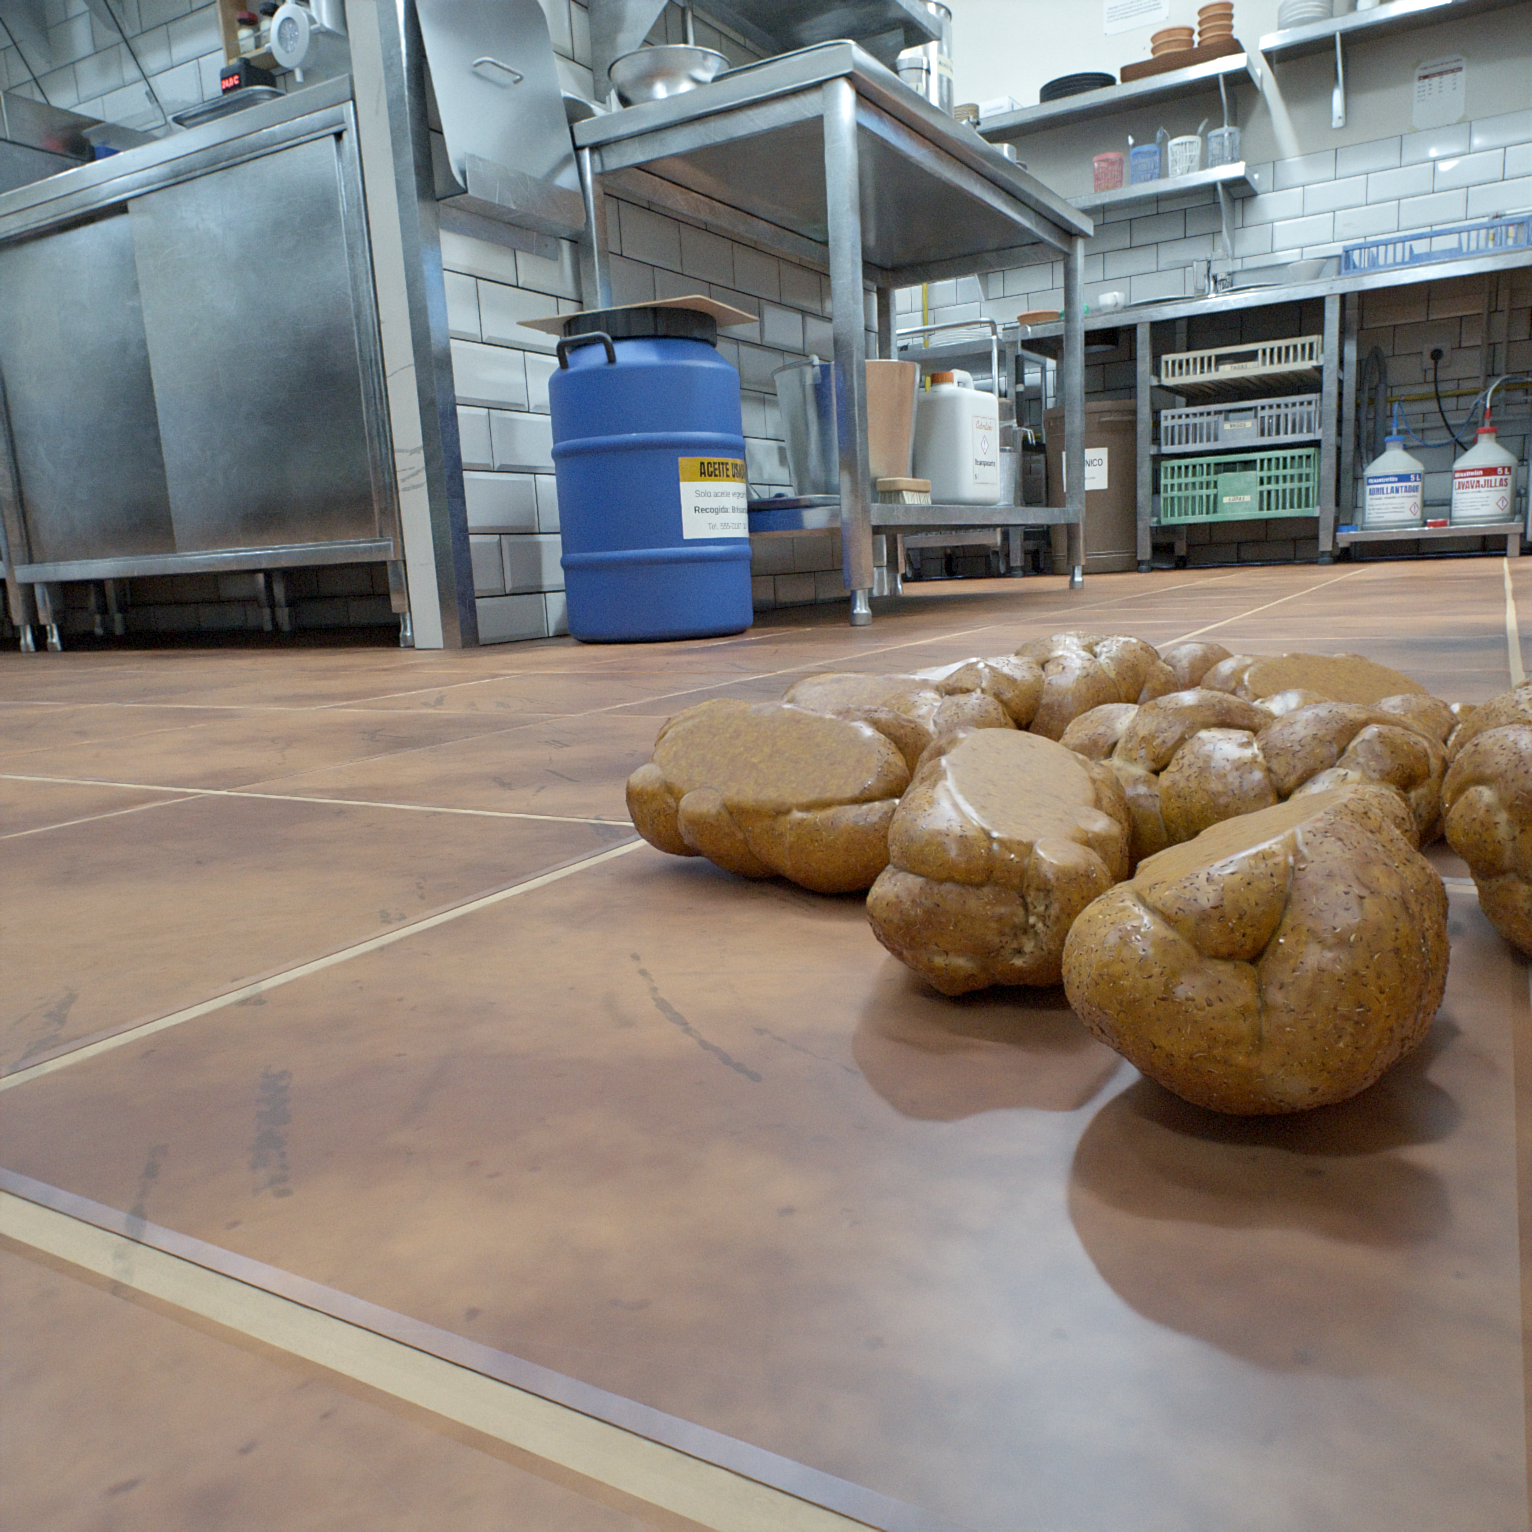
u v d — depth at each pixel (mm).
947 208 2644
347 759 822
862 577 2009
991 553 4556
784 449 2873
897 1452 162
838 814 408
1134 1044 233
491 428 2042
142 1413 179
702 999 334
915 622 2045
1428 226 4201
